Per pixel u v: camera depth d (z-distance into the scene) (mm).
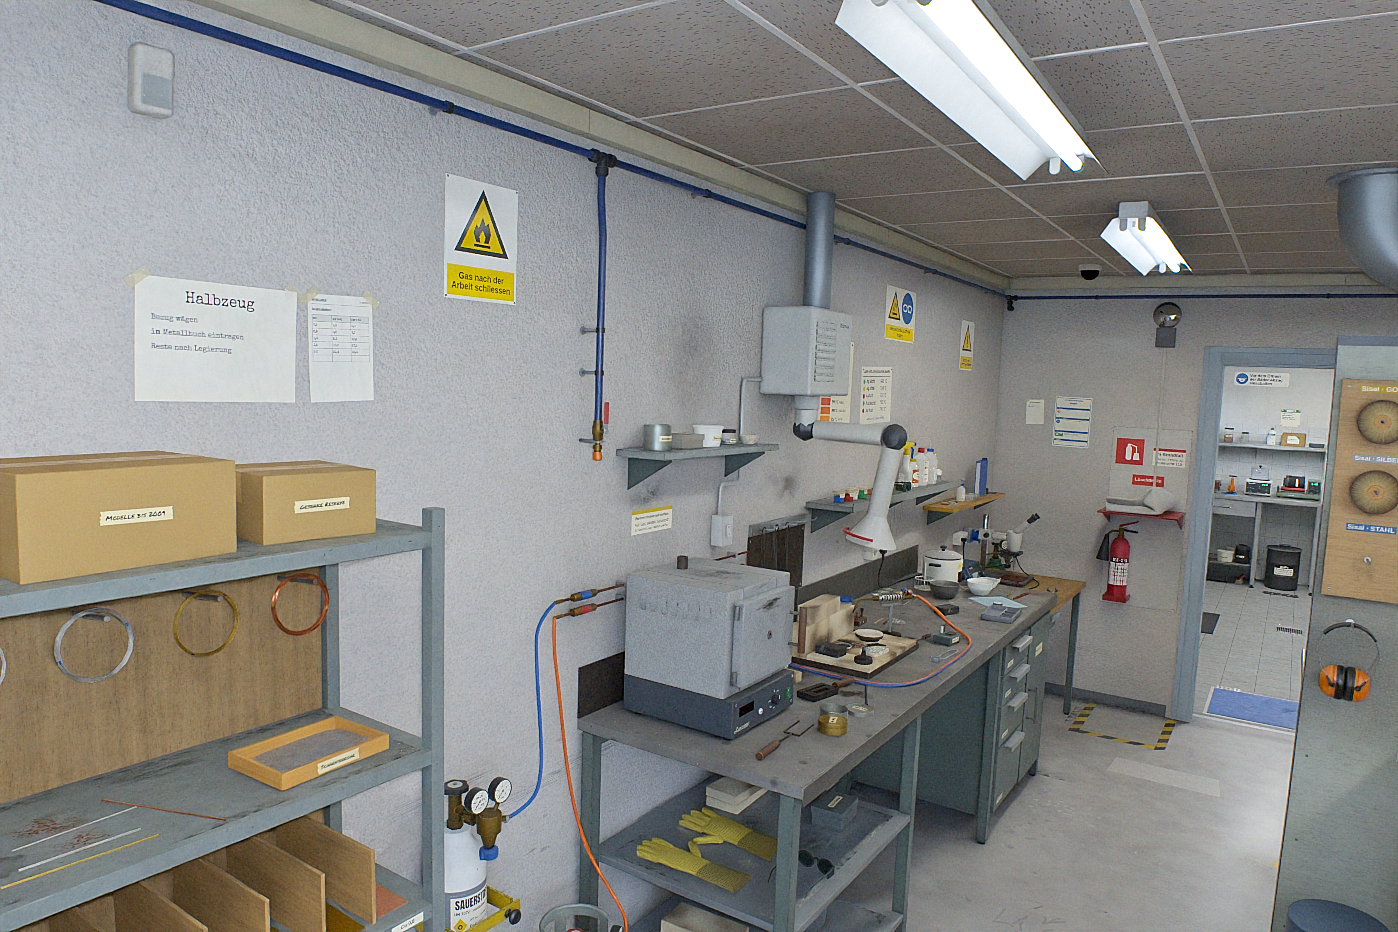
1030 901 3282
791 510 3487
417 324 1971
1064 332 5415
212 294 1592
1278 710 5361
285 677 1757
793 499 3493
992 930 3097
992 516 5723
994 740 3657
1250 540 9358
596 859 2558
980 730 3709
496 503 2211
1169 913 3214
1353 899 2719
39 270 1363
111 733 1492
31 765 1392
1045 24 1668
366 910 1609
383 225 1876
